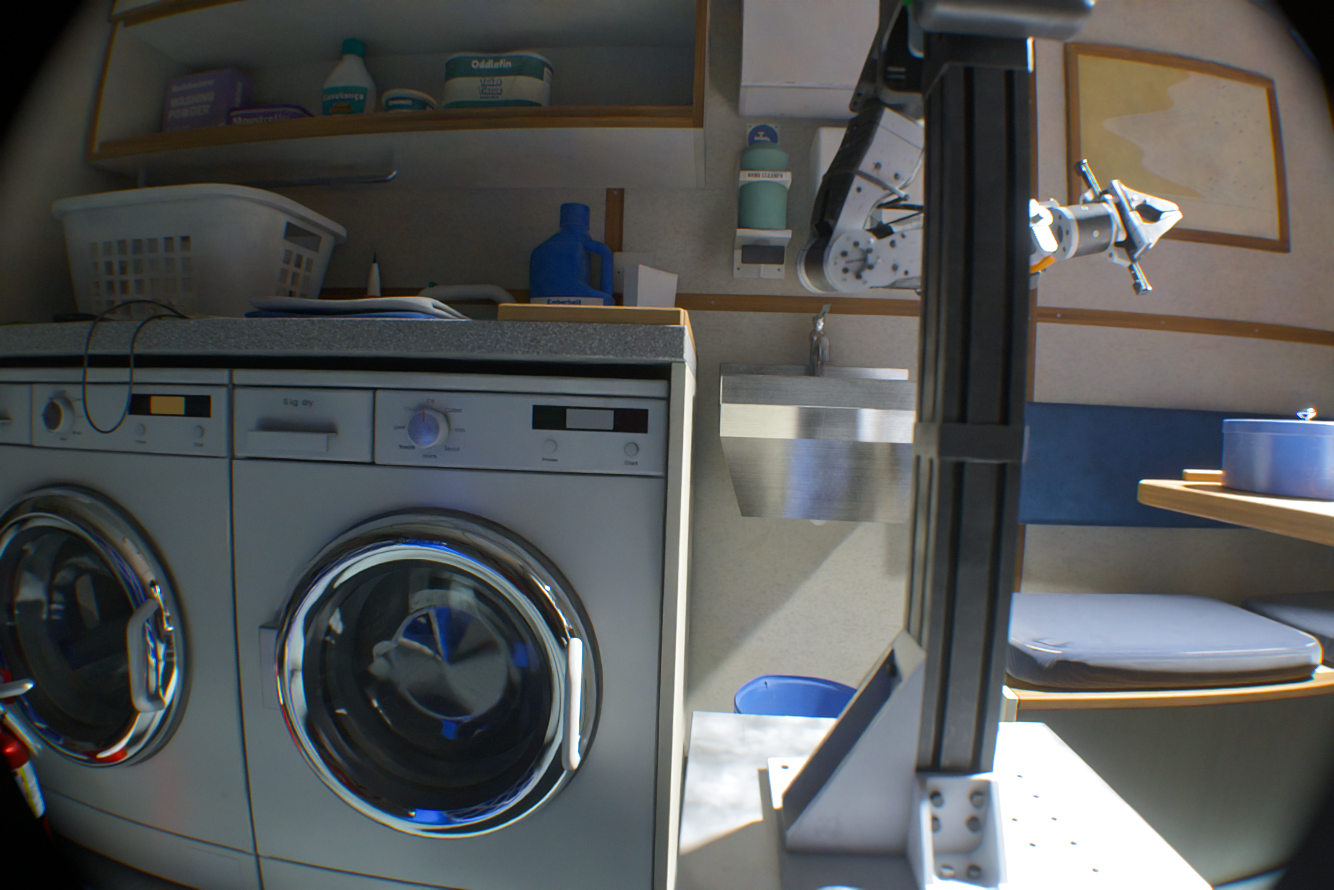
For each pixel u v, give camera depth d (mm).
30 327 787
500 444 822
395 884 866
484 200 1396
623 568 825
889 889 419
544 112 1092
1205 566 1343
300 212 1063
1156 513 1296
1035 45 1315
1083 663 933
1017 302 435
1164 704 916
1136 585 1354
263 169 1253
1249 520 619
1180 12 1288
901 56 527
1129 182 1304
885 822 456
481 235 1399
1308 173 1286
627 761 836
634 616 827
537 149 1173
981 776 445
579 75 1360
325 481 842
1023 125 429
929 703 450
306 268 1268
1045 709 927
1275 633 976
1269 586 1335
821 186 635
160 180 1281
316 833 867
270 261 1042
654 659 828
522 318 749
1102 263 1329
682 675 1056
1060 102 1318
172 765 877
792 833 461
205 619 862
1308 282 1299
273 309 842
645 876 842
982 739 451
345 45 1249
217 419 843
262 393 838
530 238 1394
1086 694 932
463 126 1085
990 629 454
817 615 1395
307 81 1393
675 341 739
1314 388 1309
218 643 862
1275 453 669
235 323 768
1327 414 1309
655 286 1239
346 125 1096
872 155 586
